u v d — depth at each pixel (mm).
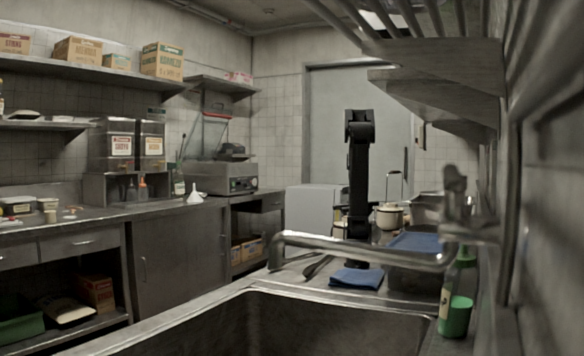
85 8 2136
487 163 1358
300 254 1201
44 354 1687
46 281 2000
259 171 4030
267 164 3980
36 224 1492
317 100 3823
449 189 369
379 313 738
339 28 619
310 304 811
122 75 2202
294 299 829
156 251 2149
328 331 793
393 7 563
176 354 654
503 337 276
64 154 2135
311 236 455
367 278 905
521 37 337
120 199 2474
